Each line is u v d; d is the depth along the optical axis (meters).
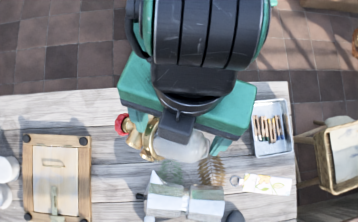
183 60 0.170
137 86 0.276
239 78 1.622
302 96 1.643
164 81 0.221
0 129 0.760
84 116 0.789
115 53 1.581
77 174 0.738
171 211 0.686
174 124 0.273
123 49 1.588
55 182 0.728
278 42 1.680
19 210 0.729
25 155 0.728
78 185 0.732
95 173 0.769
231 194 0.794
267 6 0.152
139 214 0.763
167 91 0.230
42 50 1.547
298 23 1.716
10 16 1.559
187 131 0.271
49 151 0.738
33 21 1.567
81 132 0.782
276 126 0.821
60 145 0.742
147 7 0.151
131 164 0.782
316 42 1.709
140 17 0.162
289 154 0.824
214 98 0.238
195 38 0.154
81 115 0.788
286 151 0.817
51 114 0.781
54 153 0.739
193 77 0.218
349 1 1.613
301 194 1.556
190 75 0.217
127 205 0.764
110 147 0.783
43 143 0.738
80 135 0.780
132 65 0.283
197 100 0.241
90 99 0.797
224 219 0.780
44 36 1.560
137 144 0.445
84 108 0.792
